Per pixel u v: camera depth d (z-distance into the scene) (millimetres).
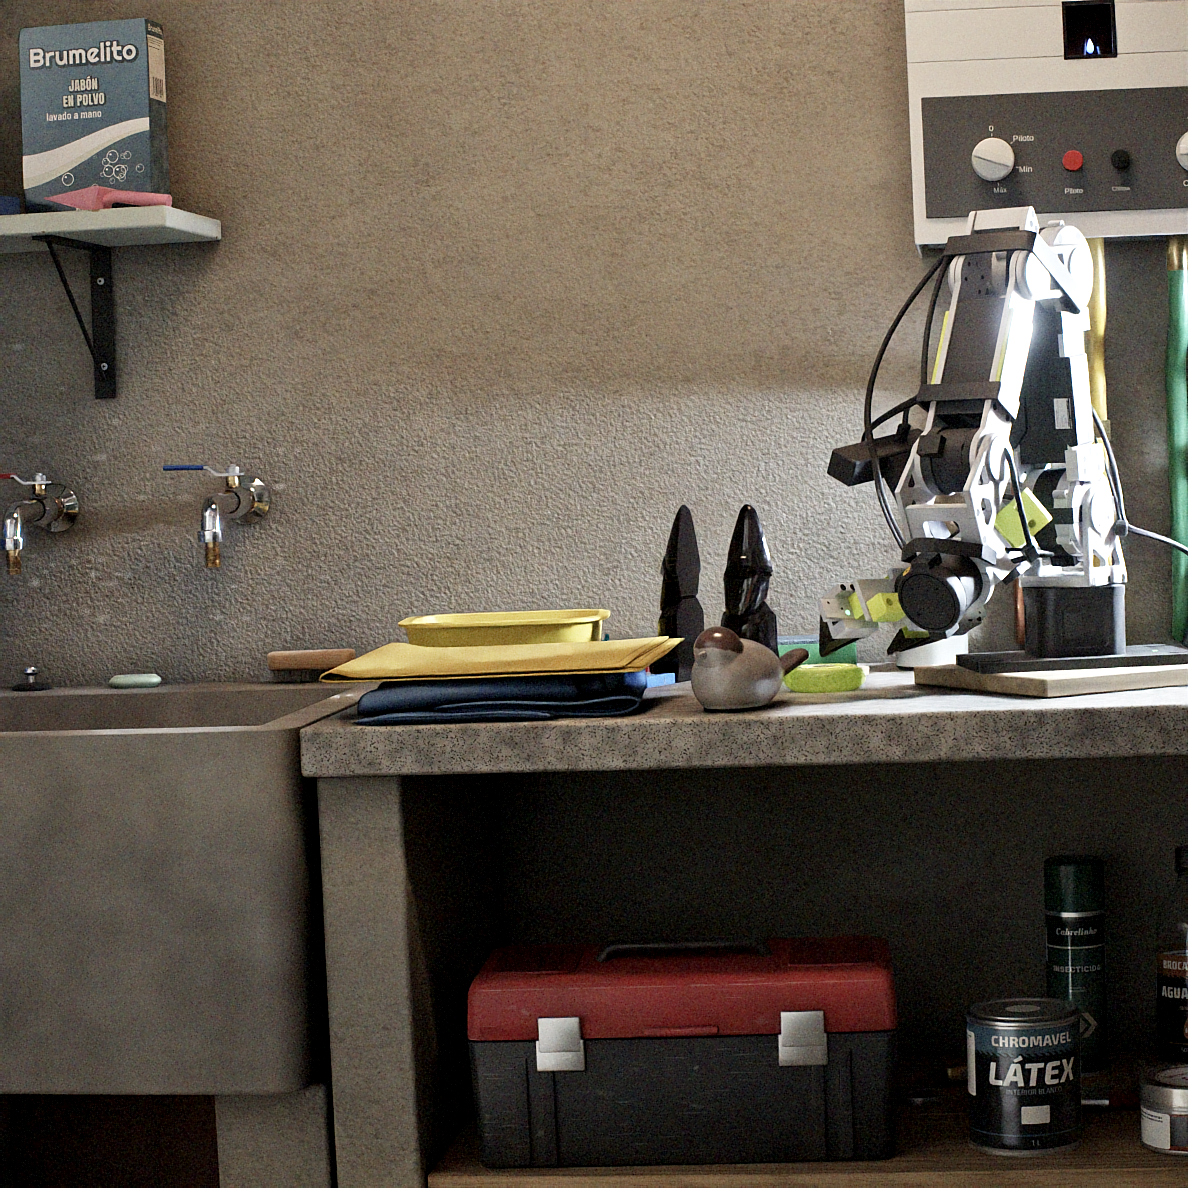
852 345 2998
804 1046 2570
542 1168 2608
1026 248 2519
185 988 2561
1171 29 2711
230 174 3075
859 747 2460
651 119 3011
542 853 3073
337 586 3085
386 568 3077
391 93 3046
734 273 3009
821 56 2984
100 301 3096
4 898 2576
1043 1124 2568
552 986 2595
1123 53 2719
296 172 3065
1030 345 2610
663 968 2631
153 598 3113
